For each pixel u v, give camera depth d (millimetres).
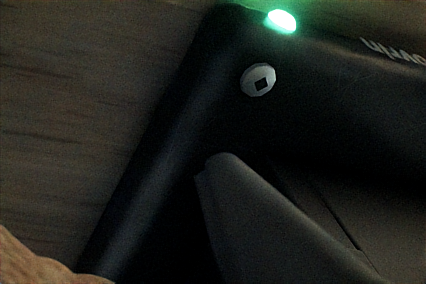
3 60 182
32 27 180
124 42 189
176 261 206
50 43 183
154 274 206
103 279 68
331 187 197
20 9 177
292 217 57
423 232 198
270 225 57
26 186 200
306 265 51
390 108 202
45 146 196
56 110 192
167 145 191
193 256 207
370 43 209
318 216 184
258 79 184
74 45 185
